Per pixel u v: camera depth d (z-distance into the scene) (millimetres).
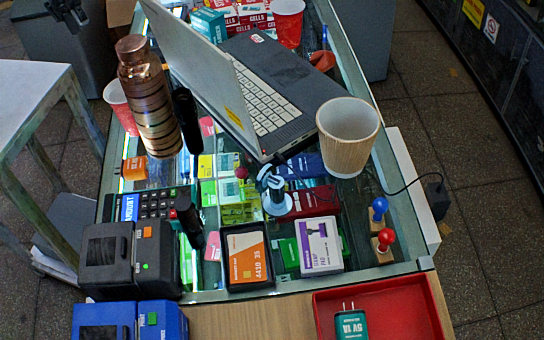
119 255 596
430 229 684
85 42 2063
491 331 1377
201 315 614
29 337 1474
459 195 1764
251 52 915
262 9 1022
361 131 742
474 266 1552
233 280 639
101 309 538
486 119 2031
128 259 591
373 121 699
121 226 627
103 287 581
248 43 937
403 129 2020
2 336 1472
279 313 609
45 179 1984
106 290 588
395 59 2358
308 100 809
